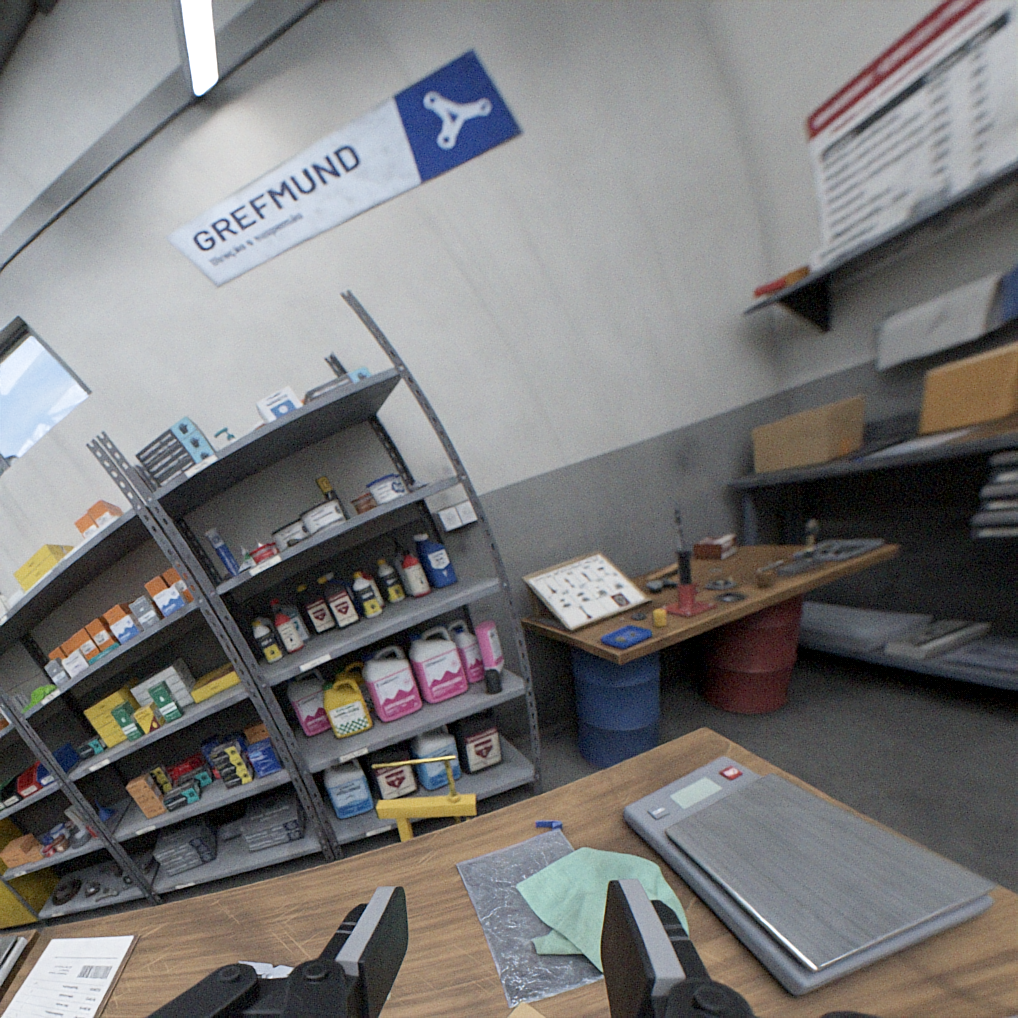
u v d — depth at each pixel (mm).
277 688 1739
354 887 416
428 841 392
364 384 601
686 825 136
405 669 1204
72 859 2916
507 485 810
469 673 1148
